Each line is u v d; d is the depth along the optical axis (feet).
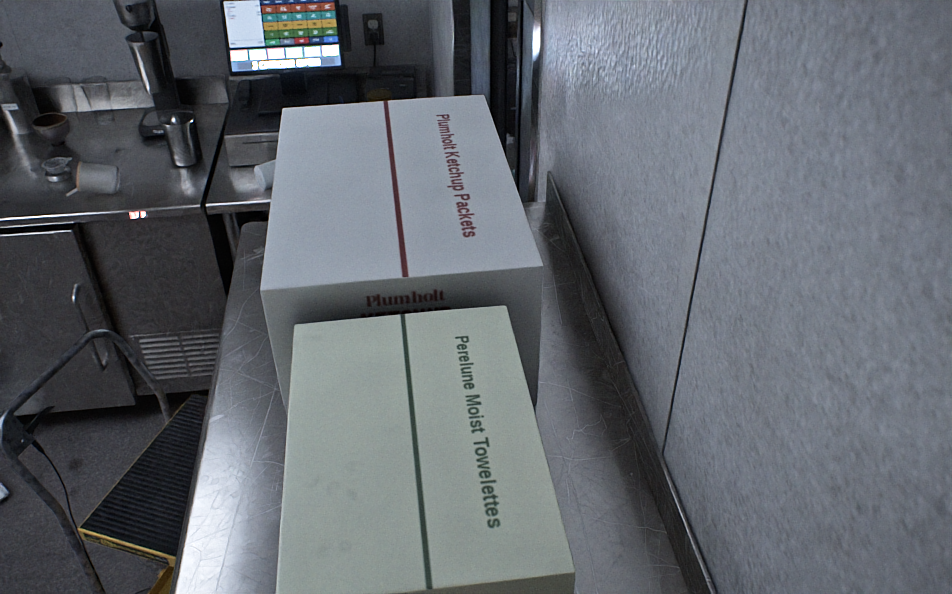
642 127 1.851
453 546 1.377
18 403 6.042
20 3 9.002
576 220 2.608
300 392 1.676
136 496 6.281
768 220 1.260
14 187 8.254
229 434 2.120
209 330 8.987
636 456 2.043
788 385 1.238
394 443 1.560
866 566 1.060
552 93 2.825
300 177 2.252
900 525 0.978
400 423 1.601
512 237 2.002
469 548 1.373
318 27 8.393
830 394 1.116
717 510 1.575
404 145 2.393
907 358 0.938
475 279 1.907
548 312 2.503
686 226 1.620
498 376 1.706
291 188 2.205
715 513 1.587
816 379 1.151
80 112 9.648
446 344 1.787
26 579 8.113
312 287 1.861
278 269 1.909
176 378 9.338
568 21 2.497
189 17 9.295
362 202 2.140
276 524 1.894
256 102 8.937
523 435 1.573
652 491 1.945
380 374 1.714
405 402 1.647
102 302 8.510
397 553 1.367
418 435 1.576
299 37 8.402
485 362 1.740
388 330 1.829
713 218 1.479
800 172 1.150
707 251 1.520
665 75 1.671
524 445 1.553
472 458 1.528
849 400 1.069
